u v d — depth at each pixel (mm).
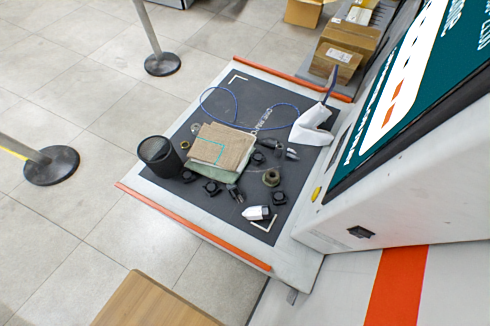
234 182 559
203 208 540
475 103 116
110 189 1382
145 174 576
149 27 1580
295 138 627
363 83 1612
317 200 398
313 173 594
